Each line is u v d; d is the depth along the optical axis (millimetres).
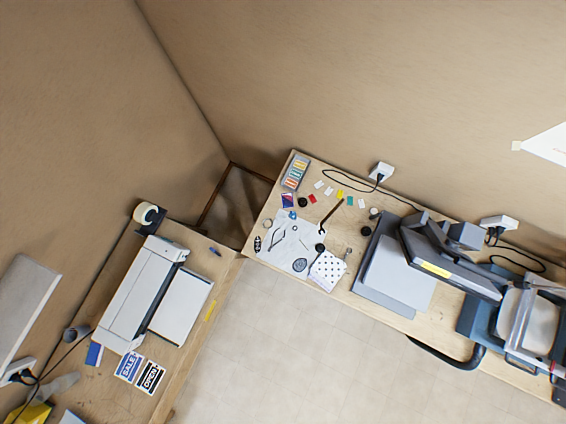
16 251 788
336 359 1934
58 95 709
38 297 767
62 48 669
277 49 717
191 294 1130
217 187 2119
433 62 547
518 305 919
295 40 659
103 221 1083
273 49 724
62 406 1087
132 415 1078
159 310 1119
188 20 768
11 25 558
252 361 1937
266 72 835
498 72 505
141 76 943
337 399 1883
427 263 731
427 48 525
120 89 884
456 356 1108
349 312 1997
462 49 496
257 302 2018
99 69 785
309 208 1239
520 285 912
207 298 1165
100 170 955
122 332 1016
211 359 1943
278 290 2033
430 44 515
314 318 1991
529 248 1168
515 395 1874
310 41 641
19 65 602
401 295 1039
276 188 1259
